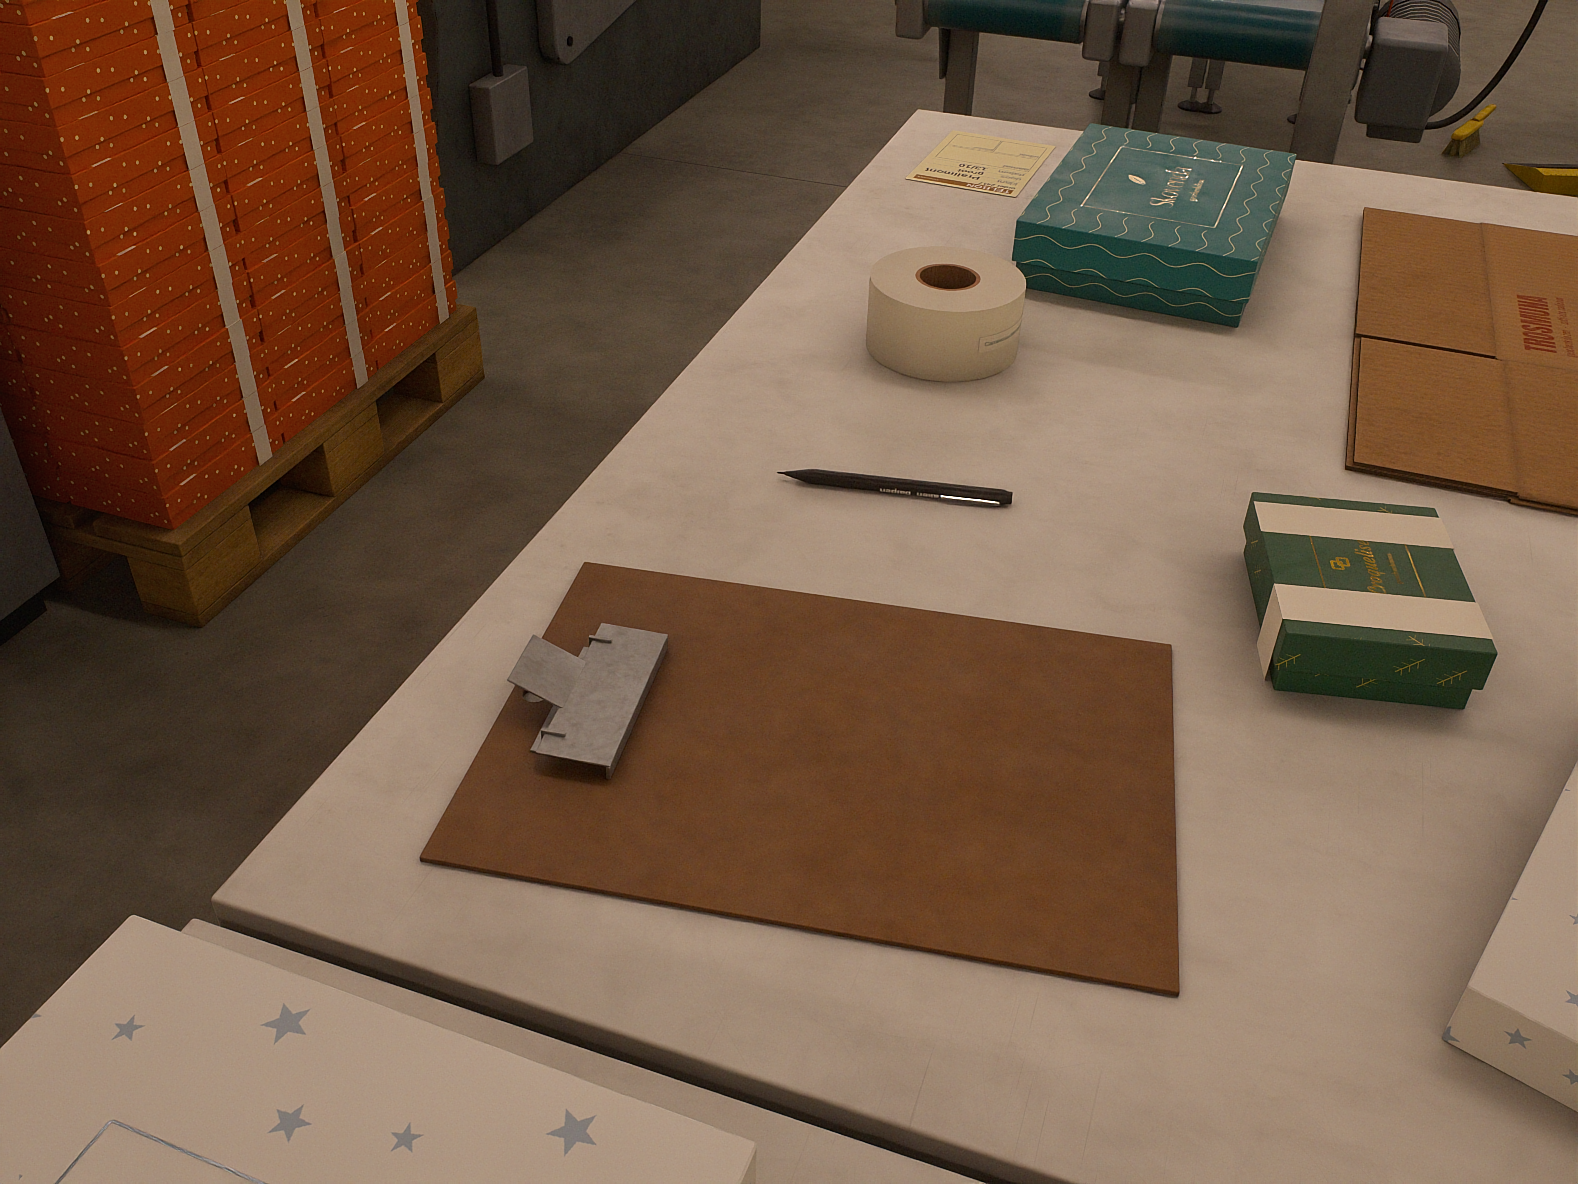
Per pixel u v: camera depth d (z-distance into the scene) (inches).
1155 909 23.42
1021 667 28.43
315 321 83.00
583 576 30.61
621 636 28.34
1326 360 39.91
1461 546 32.49
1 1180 12.32
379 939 22.72
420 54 87.24
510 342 106.33
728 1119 20.26
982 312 37.27
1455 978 22.56
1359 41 60.20
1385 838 25.00
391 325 90.87
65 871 63.53
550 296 112.96
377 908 23.23
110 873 63.49
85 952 59.94
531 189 124.45
